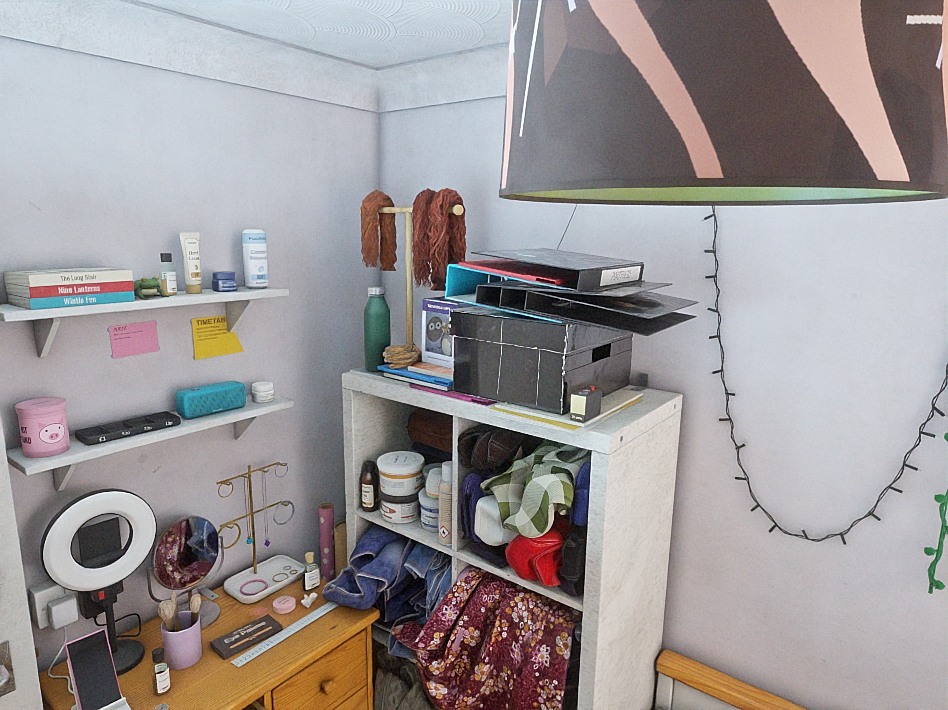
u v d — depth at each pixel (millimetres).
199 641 1412
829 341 1286
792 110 280
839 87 278
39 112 1256
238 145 1603
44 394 1330
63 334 1343
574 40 320
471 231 1807
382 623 1716
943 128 304
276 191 1708
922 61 287
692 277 1438
